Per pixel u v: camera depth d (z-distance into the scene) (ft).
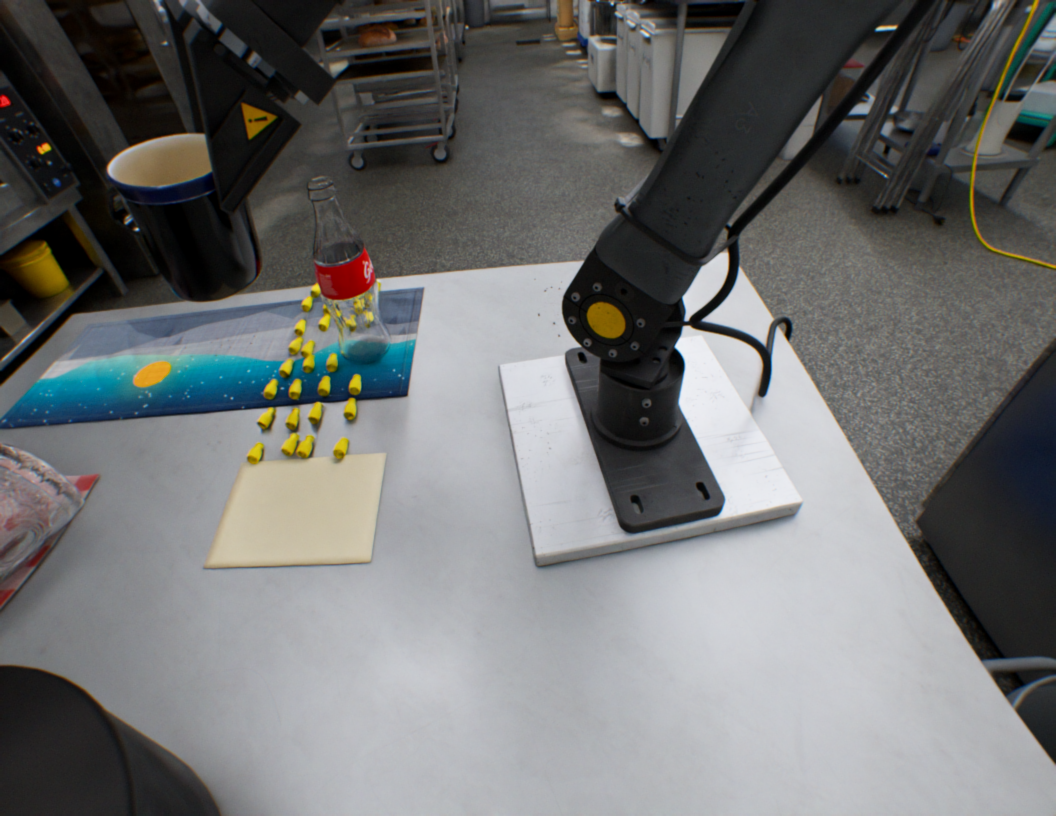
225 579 1.190
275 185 10.876
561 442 1.377
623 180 9.768
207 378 1.718
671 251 0.926
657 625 1.070
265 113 0.967
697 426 1.387
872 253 7.589
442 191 9.861
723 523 1.192
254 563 1.214
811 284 7.057
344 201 9.897
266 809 0.859
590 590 1.137
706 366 1.550
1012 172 9.502
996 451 3.418
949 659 0.965
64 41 6.617
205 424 1.568
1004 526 3.390
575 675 1.009
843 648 0.999
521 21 24.968
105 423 1.598
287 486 1.378
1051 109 10.143
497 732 0.940
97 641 1.088
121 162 1.035
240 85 0.912
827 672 0.969
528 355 1.705
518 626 1.088
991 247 7.578
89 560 1.237
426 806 0.856
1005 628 3.433
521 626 1.088
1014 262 7.243
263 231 9.263
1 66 6.330
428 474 1.389
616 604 1.110
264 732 0.949
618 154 10.756
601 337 1.149
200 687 1.012
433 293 1.994
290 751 0.925
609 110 13.053
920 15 0.701
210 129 0.933
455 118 13.265
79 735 0.644
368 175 10.778
